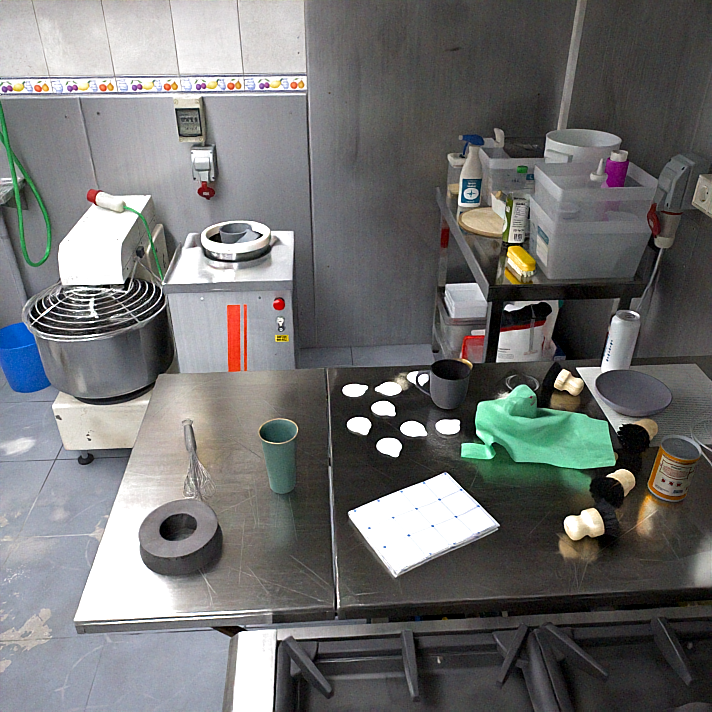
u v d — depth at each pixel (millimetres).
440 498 1279
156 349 2380
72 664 1895
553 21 2638
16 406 2952
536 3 2600
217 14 2553
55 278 3091
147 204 2710
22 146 2768
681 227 1955
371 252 3118
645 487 1326
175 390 1616
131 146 2795
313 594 1109
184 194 2917
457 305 2909
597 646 1023
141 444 1442
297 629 1025
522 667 985
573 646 972
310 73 2685
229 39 2602
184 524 1230
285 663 970
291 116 2770
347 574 1144
